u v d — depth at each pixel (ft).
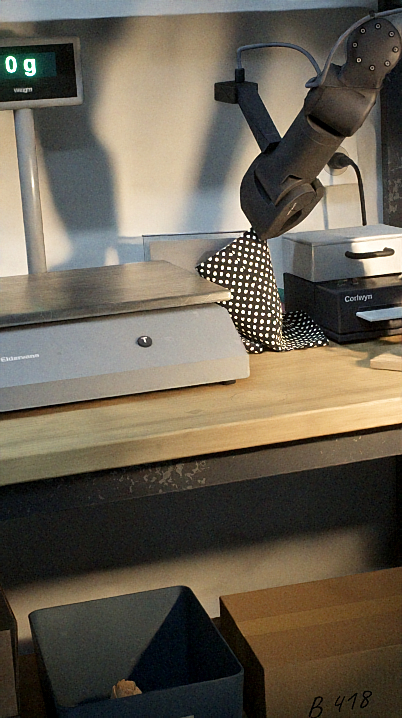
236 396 4.410
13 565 6.356
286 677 5.162
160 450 4.012
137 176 6.116
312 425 4.173
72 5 5.828
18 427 4.174
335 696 5.245
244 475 4.259
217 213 6.295
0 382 4.248
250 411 4.199
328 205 6.485
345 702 5.265
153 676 5.796
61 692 5.677
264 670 5.129
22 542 6.344
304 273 5.393
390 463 6.957
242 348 4.527
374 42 4.343
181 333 4.554
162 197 6.181
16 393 4.251
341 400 4.268
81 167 6.015
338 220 6.522
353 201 6.526
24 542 6.348
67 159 5.984
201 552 6.692
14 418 4.294
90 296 4.770
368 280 5.309
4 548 6.319
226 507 6.681
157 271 5.307
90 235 6.104
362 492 6.939
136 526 6.533
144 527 6.549
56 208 6.019
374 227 5.645
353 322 5.107
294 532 6.853
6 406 4.250
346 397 4.304
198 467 4.196
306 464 4.329
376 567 7.081
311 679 5.196
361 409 4.221
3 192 5.918
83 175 6.027
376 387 4.416
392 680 5.300
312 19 6.230
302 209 4.932
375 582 5.928
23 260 6.023
